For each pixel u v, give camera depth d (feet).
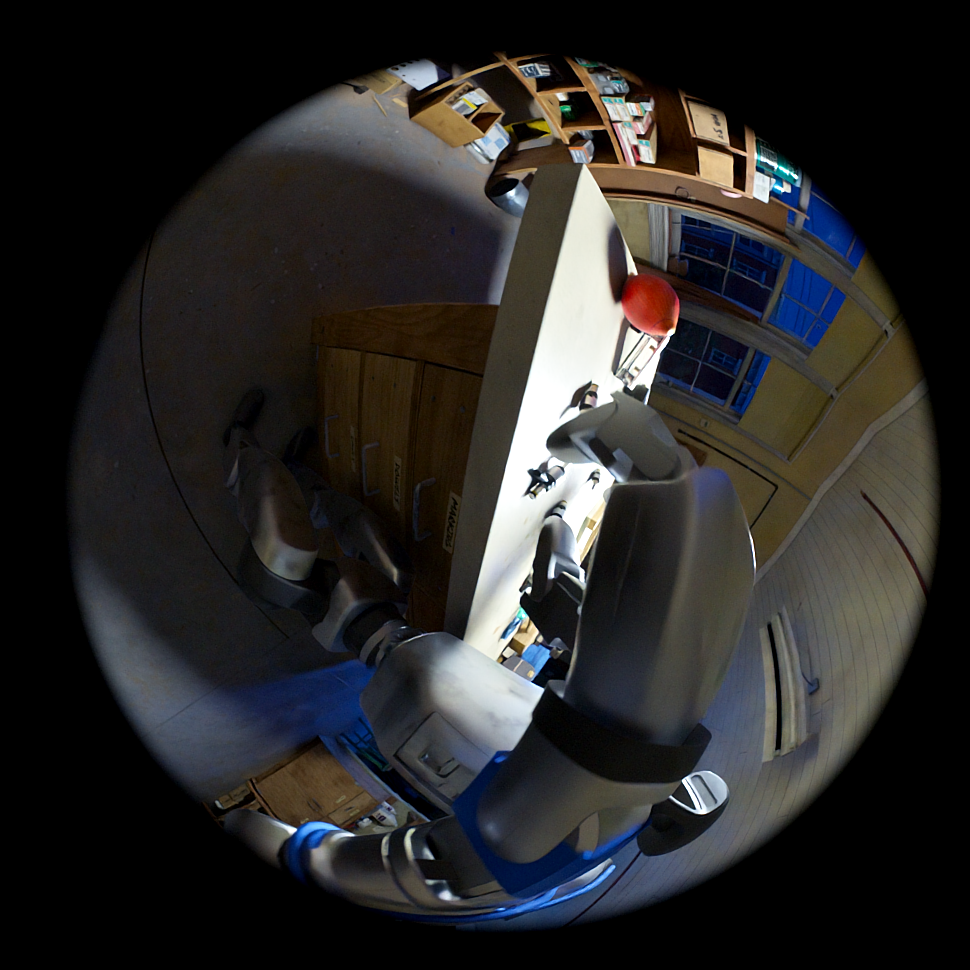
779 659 2.905
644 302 0.675
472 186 2.011
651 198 2.226
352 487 2.069
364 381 1.498
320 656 3.941
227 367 1.360
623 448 0.264
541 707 0.201
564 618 0.315
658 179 1.797
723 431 6.919
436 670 0.696
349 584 0.903
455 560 0.942
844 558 2.753
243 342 1.385
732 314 4.149
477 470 0.741
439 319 1.003
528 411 0.636
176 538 1.296
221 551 1.884
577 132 0.962
